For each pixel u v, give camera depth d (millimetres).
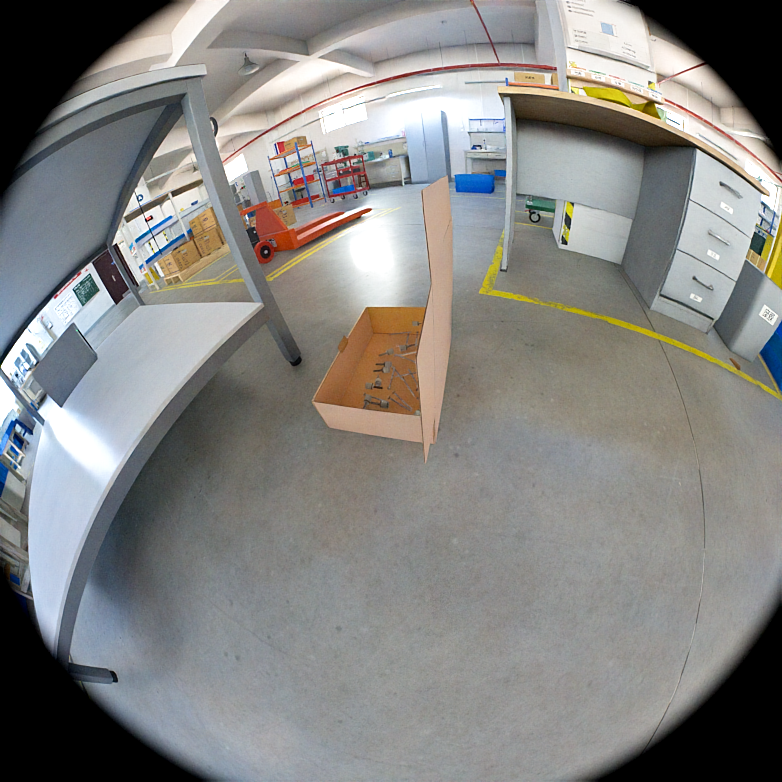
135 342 644
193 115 189
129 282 1047
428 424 330
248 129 4049
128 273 5510
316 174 5156
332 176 5182
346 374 616
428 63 2569
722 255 330
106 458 268
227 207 370
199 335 503
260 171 6135
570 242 1113
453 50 2142
